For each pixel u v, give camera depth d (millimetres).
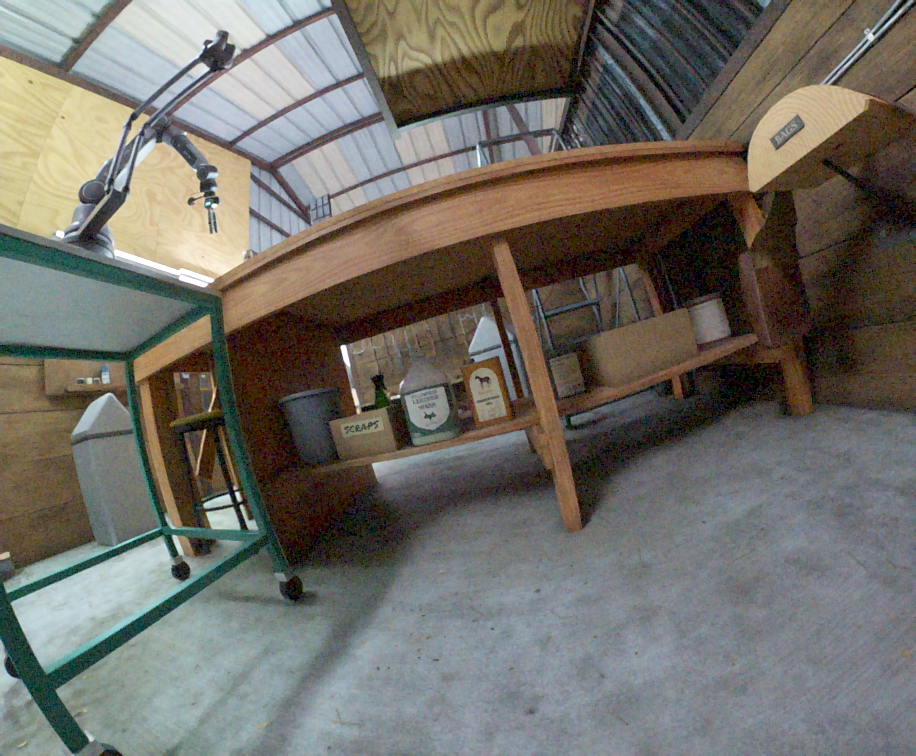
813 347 589
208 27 1224
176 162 2072
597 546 564
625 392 787
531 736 183
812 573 198
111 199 348
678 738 118
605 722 172
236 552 470
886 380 333
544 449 686
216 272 2708
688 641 232
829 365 530
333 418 989
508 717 218
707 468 659
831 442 406
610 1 813
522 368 2109
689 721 130
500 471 1359
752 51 393
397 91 1364
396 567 702
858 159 230
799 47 265
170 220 2047
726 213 842
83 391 1077
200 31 1216
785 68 336
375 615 496
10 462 539
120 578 552
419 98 1462
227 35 391
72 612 307
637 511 634
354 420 889
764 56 370
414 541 849
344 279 744
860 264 367
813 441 459
